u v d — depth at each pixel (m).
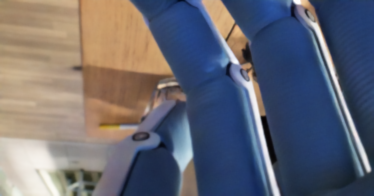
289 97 0.100
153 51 0.579
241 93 0.115
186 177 3.622
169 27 0.117
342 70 0.093
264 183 0.099
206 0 0.487
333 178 0.087
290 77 0.103
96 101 0.715
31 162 3.963
